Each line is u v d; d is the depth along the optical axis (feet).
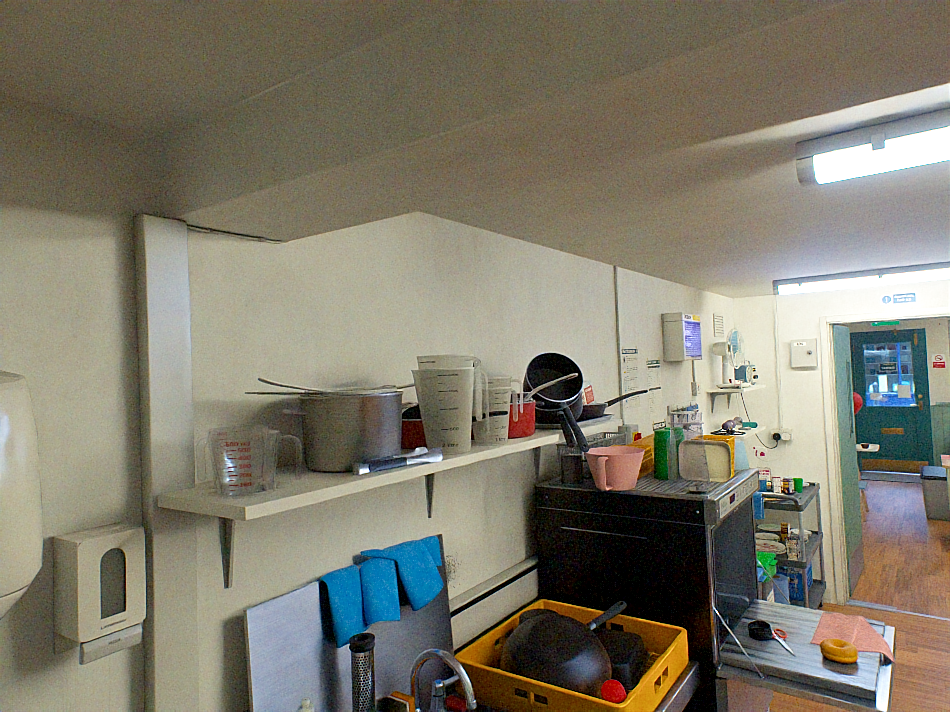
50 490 3.398
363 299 5.352
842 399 15.841
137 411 3.780
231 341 4.309
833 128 4.321
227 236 4.324
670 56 2.128
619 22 2.232
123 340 3.734
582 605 6.828
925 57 2.213
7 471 2.656
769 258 9.849
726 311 15.536
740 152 4.718
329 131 3.097
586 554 6.797
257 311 4.489
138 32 2.792
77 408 3.520
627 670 5.578
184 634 3.816
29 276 3.367
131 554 3.418
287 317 4.698
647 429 10.728
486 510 6.697
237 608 4.259
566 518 6.933
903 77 2.362
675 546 6.244
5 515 2.625
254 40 2.881
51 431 3.413
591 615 6.585
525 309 7.570
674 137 2.855
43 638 3.349
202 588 4.063
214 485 3.940
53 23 2.711
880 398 30.777
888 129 4.232
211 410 4.165
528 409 5.855
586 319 8.959
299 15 2.696
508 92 2.498
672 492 6.347
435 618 5.613
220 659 4.146
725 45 2.048
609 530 6.643
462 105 2.629
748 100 2.489
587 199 5.845
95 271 3.629
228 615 4.203
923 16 1.945
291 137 3.262
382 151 2.896
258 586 4.396
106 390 3.645
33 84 3.244
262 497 3.471
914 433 30.011
